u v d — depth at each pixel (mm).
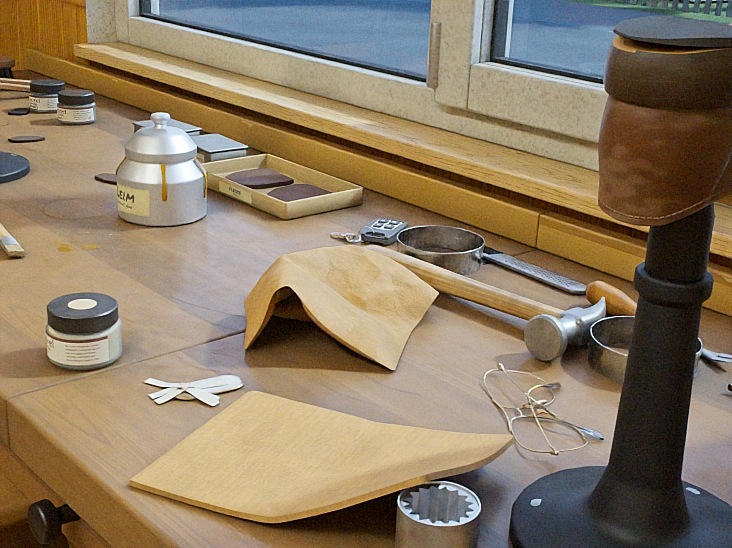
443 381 837
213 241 1134
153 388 804
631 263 1062
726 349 920
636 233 1102
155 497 664
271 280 876
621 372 844
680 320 570
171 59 1796
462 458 674
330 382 827
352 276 937
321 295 869
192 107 1626
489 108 1266
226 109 1585
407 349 892
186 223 1183
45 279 1008
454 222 1235
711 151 512
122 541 669
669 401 585
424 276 1009
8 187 1292
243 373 835
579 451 741
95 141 1530
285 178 1347
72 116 1615
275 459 704
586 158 1199
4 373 817
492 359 880
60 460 721
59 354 822
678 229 555
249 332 870
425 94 1375
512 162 1220
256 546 620
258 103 1513
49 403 775
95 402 779
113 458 706
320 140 1422
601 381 849
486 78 1260
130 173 1164
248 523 641
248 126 1523
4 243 1073
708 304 1004
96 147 1497
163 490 663
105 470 691
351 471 683
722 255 997
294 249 1120
